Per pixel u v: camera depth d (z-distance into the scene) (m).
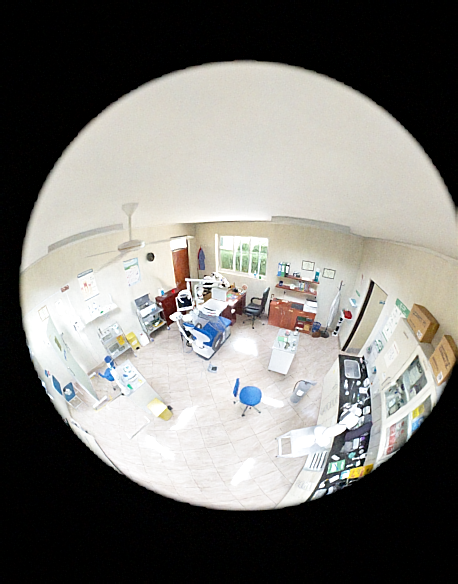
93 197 0.261
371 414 0.637
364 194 0.357
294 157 0.267
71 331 1.154
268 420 1.583
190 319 3.058
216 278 3.827
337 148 0.159
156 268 3.372
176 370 2.439
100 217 0.613
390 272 1.385
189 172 0.384
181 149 0.217
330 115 0.065
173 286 4.076
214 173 0.425
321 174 0.335
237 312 4.583
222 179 0.501
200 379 2.336
